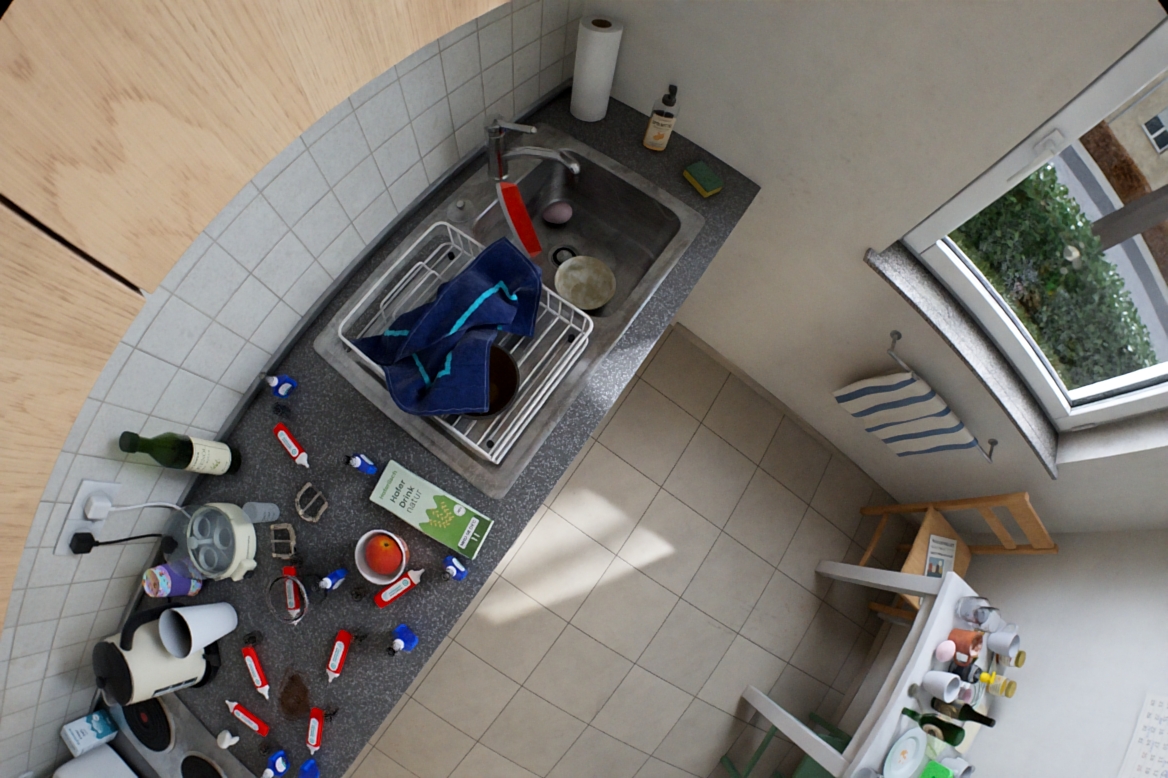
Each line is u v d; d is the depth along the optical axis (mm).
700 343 1750
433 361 637
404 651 612
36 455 121
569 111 912
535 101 883
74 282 115
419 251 777
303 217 555
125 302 154
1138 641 453
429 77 572
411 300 756
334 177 559
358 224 687
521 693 1390
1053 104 312
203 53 112
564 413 738
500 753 1316
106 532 422
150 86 99
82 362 139
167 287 388
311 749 523
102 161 99
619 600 1518
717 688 1471
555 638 1458
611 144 898
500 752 1317
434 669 1371
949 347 888
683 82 796
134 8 65
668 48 733
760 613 1562
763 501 1672
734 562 1600
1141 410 524
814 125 696
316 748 526
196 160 151
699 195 891
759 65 653
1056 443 832
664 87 837
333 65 188
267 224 497
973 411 972
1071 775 413
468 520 659
